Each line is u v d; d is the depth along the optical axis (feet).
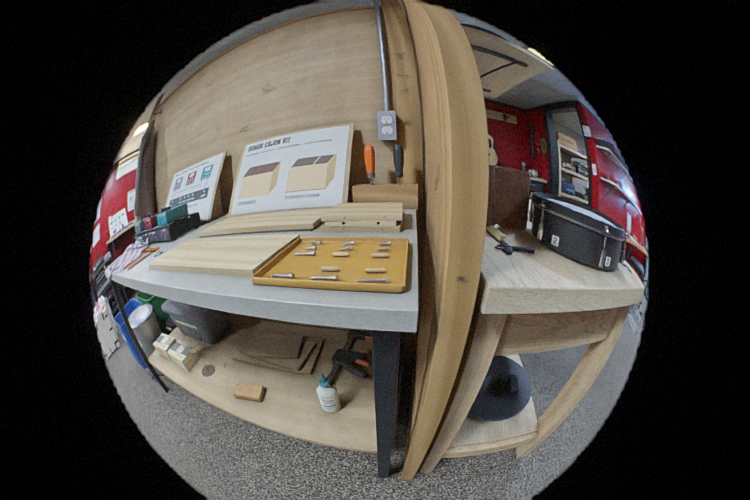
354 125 2.431
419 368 2.328
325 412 2.231
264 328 3.544
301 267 1.147
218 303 0.982
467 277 0.804
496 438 1.796
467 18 1.296
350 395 2.450
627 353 2.183
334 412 2.235
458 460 2.128
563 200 1.409
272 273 1.101
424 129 2.192
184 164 2.889
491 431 1.901
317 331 3.495
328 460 2.282
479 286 0.919
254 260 1.184
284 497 1.614
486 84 1.541
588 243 0.847
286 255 1.302
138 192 2.646
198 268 1.159
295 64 2.065
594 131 3.027
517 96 6.167
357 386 2.568
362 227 1.651
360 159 2.608
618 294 0.668
